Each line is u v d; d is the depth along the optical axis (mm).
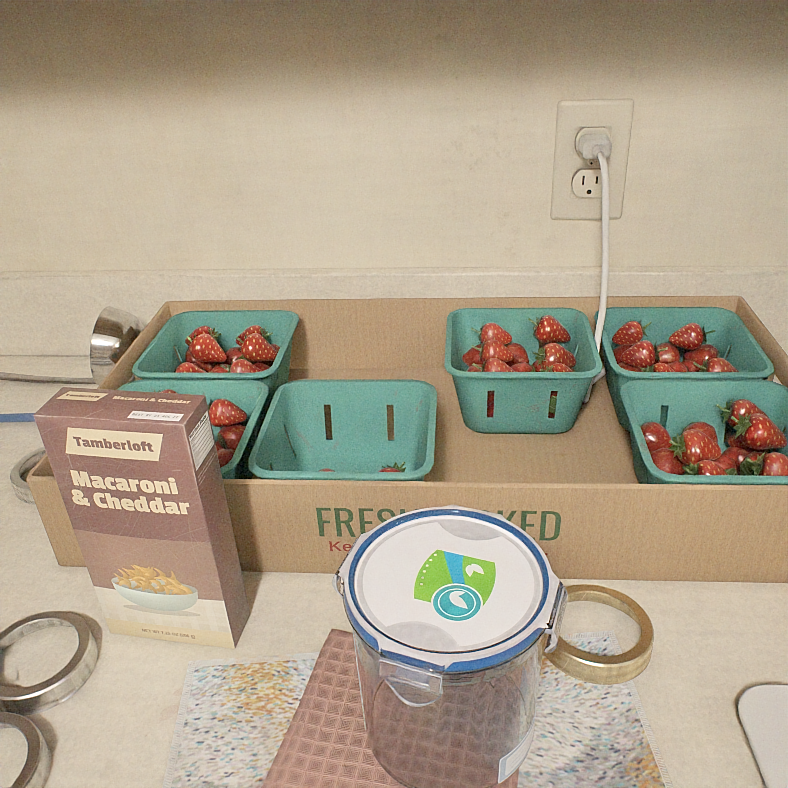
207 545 450
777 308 761
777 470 522
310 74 706
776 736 407
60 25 704
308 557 548
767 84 673
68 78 729
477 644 341
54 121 752
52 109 746
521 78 691
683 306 741
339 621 516
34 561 581
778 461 523
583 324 709
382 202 765
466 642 342
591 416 708
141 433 413
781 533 502
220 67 711
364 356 799
